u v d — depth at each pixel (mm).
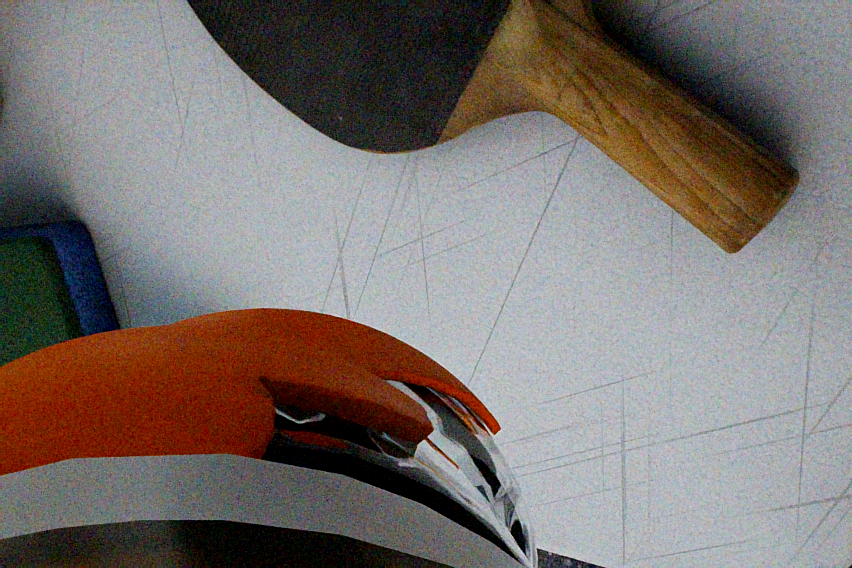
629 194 402
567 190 412
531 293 438
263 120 460
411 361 140
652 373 430
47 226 530
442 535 53
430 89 404
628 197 403
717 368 417
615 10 376
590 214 412
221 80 460
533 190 418
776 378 408
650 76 363
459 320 459
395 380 133
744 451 427
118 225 523
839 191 369
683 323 415
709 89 373
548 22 367
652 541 465
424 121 411
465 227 439
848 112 357
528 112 406
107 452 62
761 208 352
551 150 408
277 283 495
